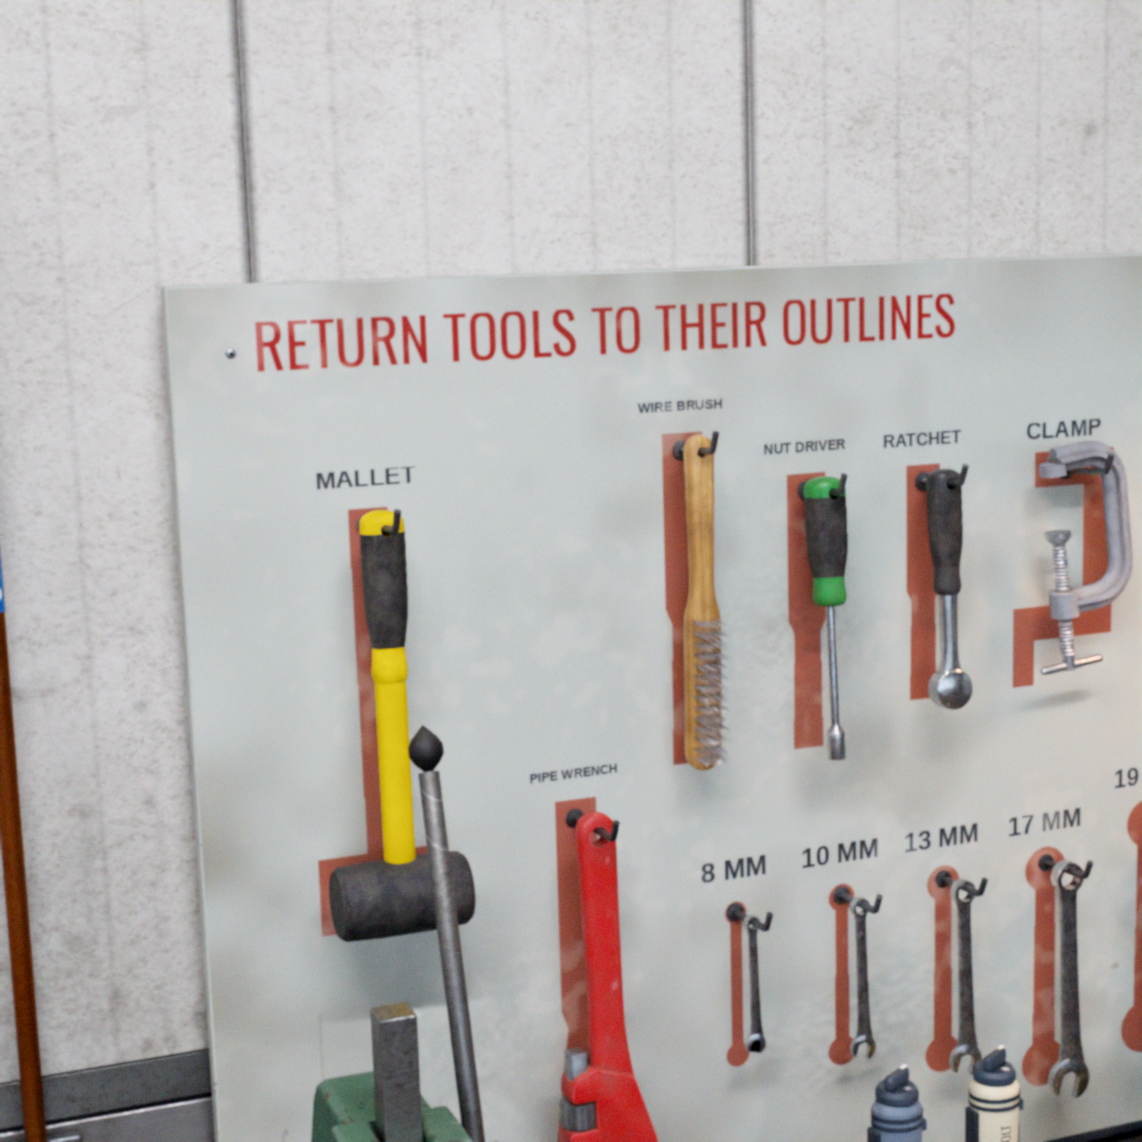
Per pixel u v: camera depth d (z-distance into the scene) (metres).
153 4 1.387
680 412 1.540
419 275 1.484
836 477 1.597
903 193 1.619
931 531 1.593
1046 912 1.734
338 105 1.444
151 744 1.463
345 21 1.437
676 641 1.567
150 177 1.404
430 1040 1.542
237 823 1.461
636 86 1.524
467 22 1.469
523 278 1.479
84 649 1.435
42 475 1.407
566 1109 1.522
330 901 1.458
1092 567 1.699
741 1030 1.641
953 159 1.631
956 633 1.604
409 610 1.484
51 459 1.408
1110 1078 1.787
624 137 1.526
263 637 1.447
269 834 1.471
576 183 1.518
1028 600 1.680
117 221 1.400
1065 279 1.647
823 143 1.587
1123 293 1.670
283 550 1.443
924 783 1.670
